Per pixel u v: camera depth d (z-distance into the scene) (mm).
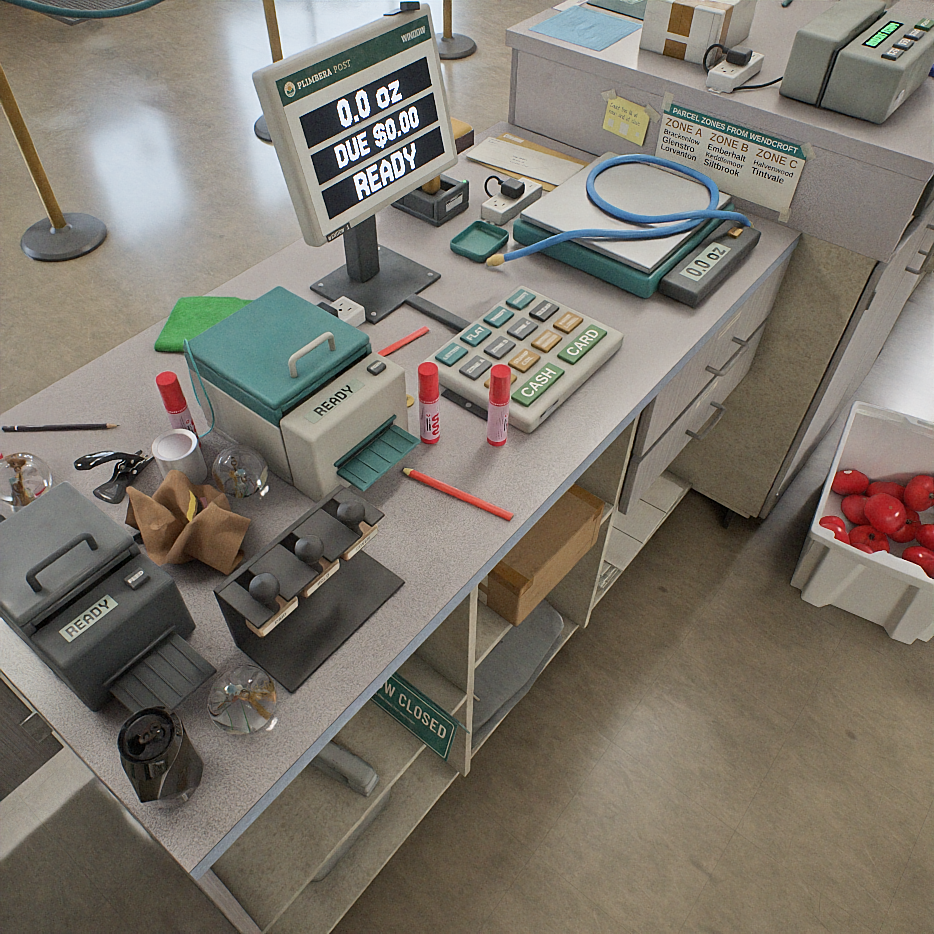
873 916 1579
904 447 2150
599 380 1282
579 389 1268
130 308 2841
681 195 1534
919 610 1877
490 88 4053
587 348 1278
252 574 900
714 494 2158
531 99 1792
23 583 856
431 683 1376
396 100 1225
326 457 1040
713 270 1423
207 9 4734
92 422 1211
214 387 1093
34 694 920
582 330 1318
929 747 1806
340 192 1197
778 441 1913
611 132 1712
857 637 1991
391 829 1586
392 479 1140
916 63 1411
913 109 1487
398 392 1103
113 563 895
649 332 1363
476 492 1126
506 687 1715
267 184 3413
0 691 1448
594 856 1649
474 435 1199
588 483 1547
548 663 1937
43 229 3099
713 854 1653
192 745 847
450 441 1190
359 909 1580
